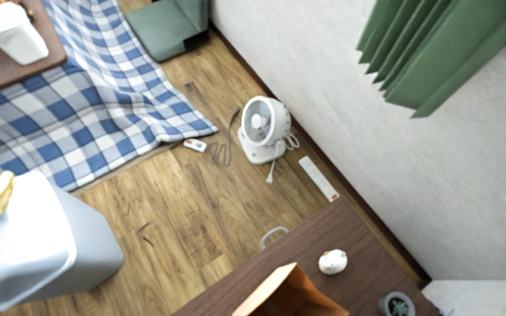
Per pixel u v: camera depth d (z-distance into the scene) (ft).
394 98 1.627
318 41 2.916
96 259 2.862
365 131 2.999
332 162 4.016
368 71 1.747
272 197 3.978
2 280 2.050
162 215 3.852
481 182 2.101
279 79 4.142
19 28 3.048
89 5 5.512
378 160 3.060
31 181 2.642
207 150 4.313
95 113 4.082
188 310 2.144
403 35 1.396
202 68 5.071
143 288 3.442
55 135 3.985
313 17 2.793
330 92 3.192
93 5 5.620
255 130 4.108
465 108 1.918
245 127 3.957
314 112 3.740
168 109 4.365
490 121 1.817
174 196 3.976
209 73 5.018
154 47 4.969
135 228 3.771
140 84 4.736
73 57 3.695
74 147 4.136
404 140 2.569
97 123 4.157
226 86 4.886
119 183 4.061
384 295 2.114
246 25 4.180
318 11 2.687
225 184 4.063
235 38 4.799
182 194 3.991
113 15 5.549
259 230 3.768
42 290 2.451
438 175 2.430
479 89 1.776
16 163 3.911
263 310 2.145
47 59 3.447
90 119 4.113
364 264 2.300
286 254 2.332
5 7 3.094
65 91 3.747
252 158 4.109
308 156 4.276
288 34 3.333
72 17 4.899
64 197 2.953
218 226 3.789
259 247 3.668
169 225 3.791
